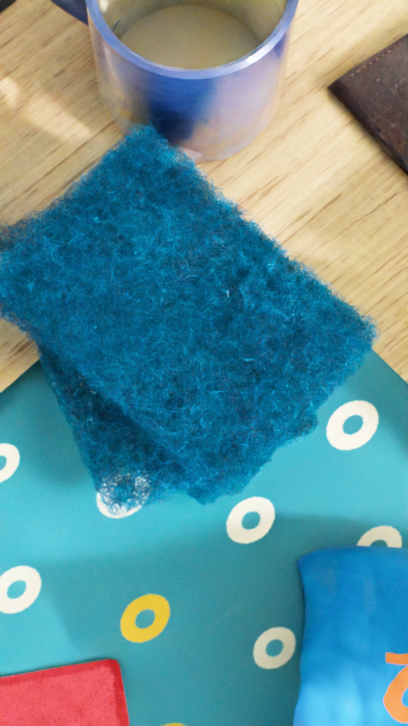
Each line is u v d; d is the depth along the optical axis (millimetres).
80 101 758
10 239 709
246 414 664
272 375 662
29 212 713
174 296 675
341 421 720
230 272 675
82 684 685
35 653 690
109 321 674
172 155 737
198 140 719
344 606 652
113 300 676
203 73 661
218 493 658
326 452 716
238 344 694
